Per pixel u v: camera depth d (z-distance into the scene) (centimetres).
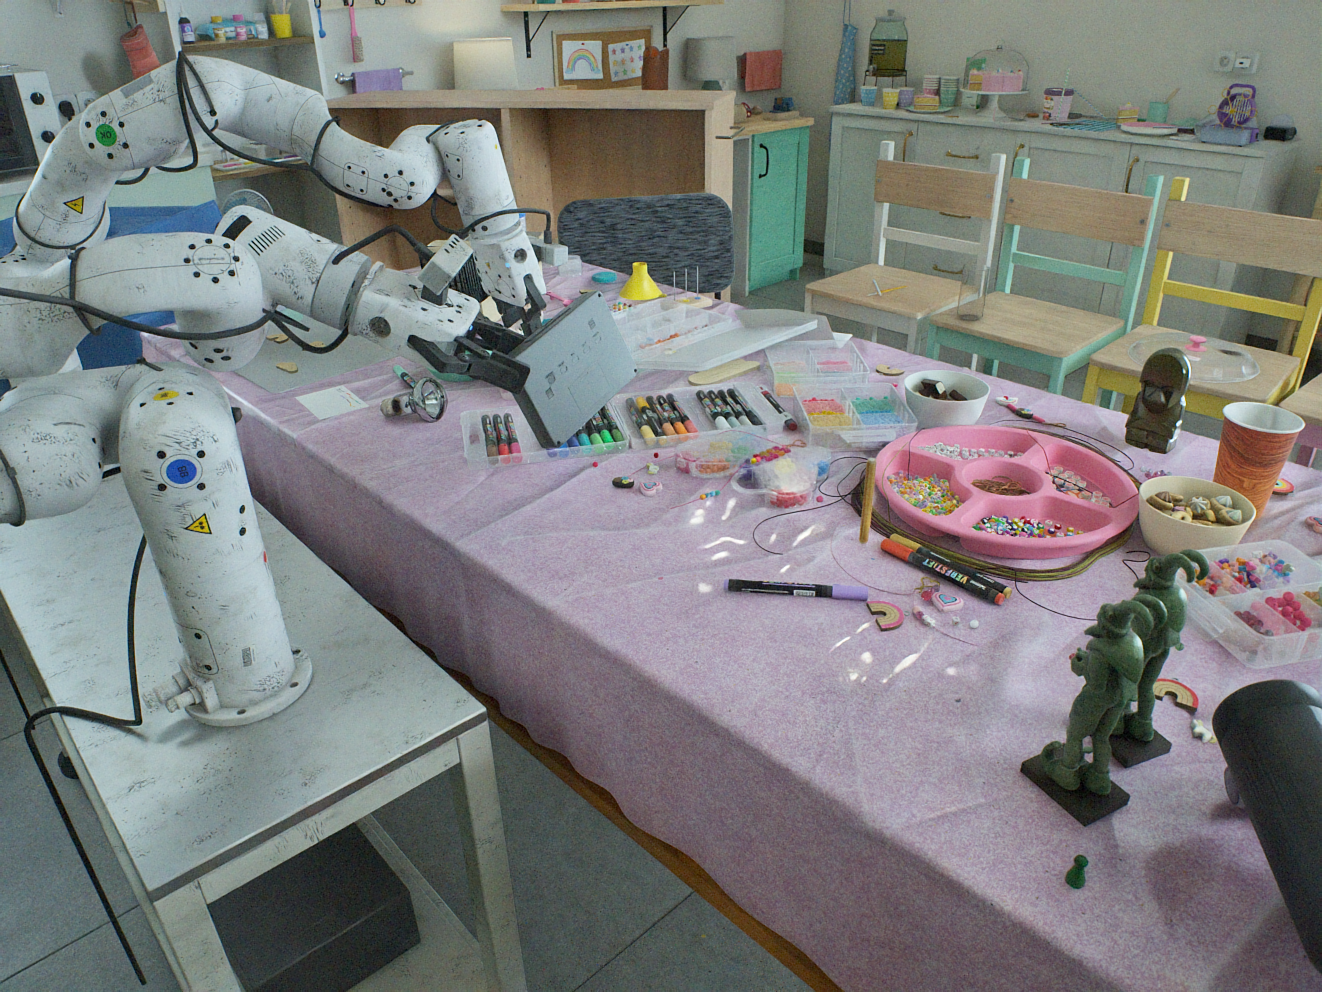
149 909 124.9
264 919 110.5
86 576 112.6
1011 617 88.6
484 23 355.9
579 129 282.0
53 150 117.3
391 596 122.0
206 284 76.4
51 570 113.9
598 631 88.1
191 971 77.9
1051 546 94.6
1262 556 92.7
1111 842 65.1
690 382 141.1
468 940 120.6
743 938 143.2
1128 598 90.9
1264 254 227.4
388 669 96.3
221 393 86.7
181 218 212.8
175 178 260.5
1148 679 70.4
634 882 152.8
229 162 298.4
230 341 82.6
